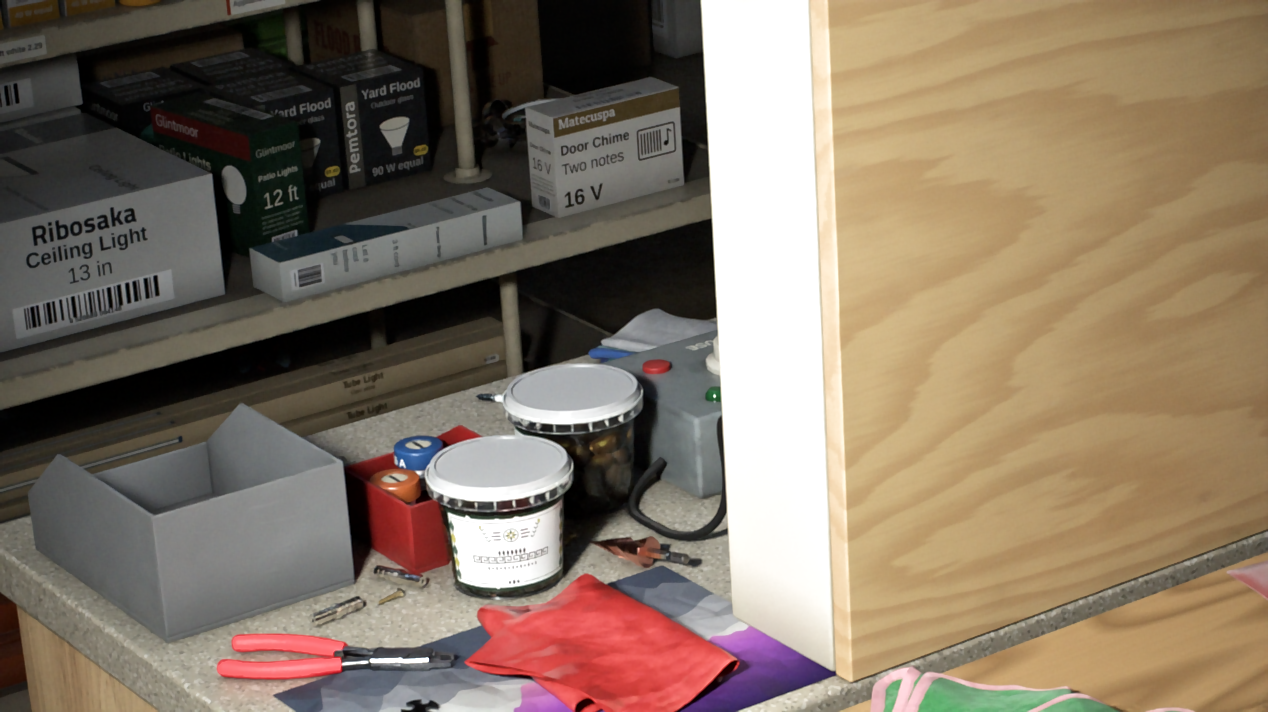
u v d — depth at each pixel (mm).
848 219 2038
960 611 2190
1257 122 2217
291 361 4807
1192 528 2295
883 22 2010
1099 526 2242
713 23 2080
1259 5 2187
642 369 2497
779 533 2174
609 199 4303
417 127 4434
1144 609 2235
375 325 4743
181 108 4209
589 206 4288
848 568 2122
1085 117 2127
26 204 3918
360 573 2338
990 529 2184
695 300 5434
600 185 4289
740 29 2059
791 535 2163
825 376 2084
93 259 3940
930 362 2111
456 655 2213
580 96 4293
